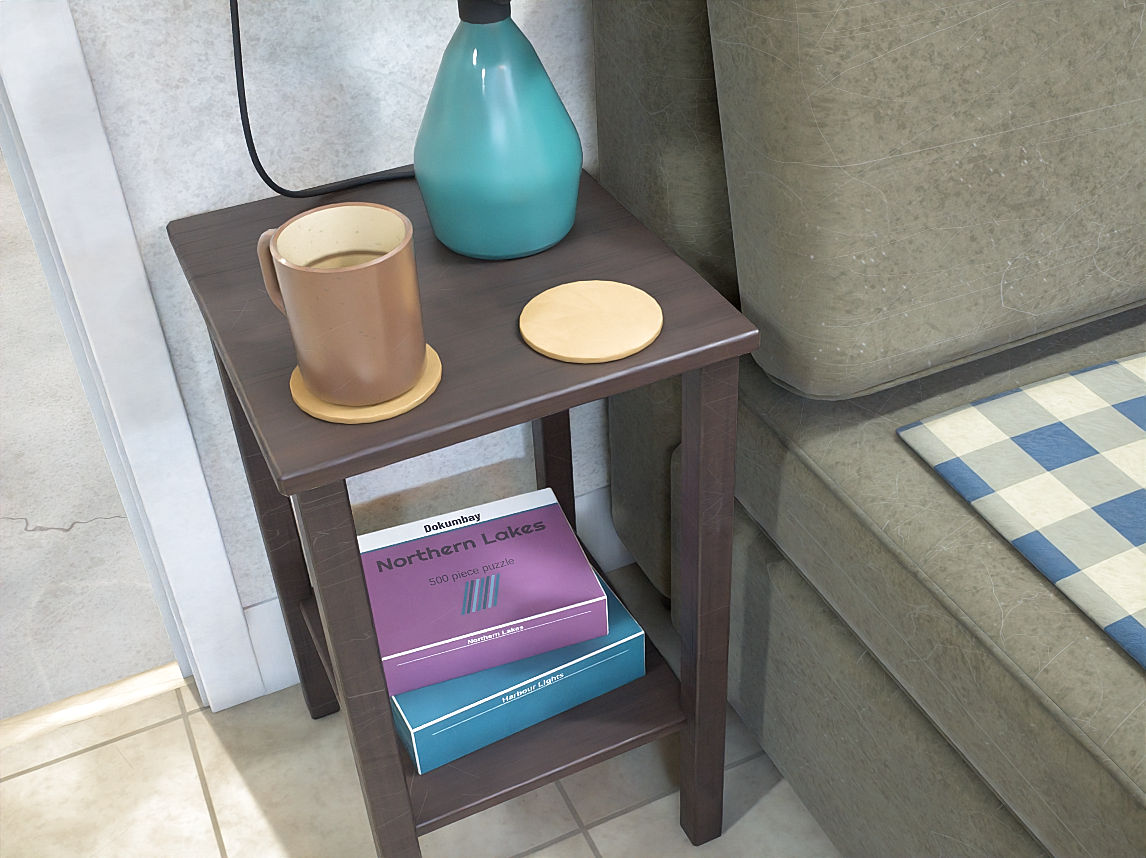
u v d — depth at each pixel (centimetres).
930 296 88.4
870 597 88.0
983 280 89.5
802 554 95.7
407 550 109.4
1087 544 81.5
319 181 105.2
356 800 121.2
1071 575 79.5
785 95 81.9
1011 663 76.5
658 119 97.3
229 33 95.7
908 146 83.8
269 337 84.3
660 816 118.2
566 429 122.0
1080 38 85.7
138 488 112.3
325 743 126.7
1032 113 86.1
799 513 94.2
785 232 86.0
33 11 88.0
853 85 81.1
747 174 87.7
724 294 106.0
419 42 102.4
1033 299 91.9
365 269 71.0
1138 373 94.7
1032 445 89.4
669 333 82.6
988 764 80.3
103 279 100.5
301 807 120.8
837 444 92.5
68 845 118.6
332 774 123.7
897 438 92.3
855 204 83.9
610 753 104.5
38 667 136.5
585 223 94.8
